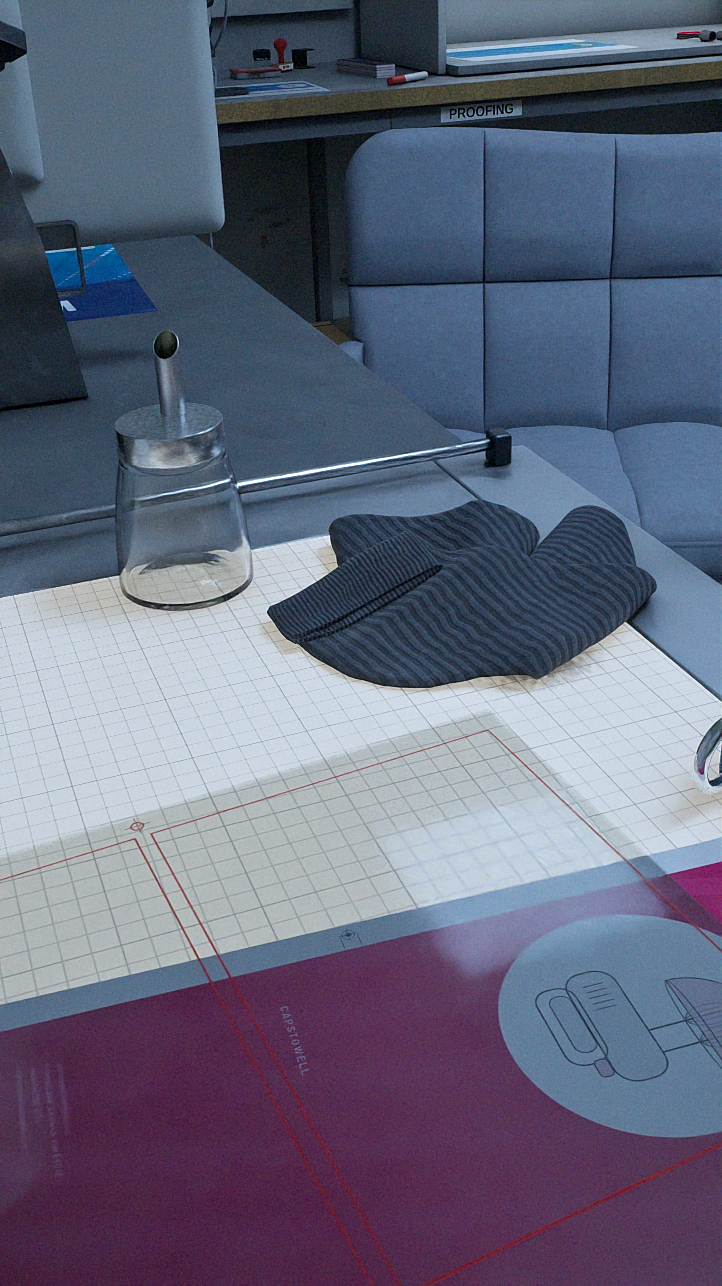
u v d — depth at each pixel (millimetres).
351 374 1103
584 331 2126
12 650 620
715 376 2139
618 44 3181
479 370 2160
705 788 481
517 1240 332
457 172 2060
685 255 2089
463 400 2174
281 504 762
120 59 1004
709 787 482
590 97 2953
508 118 2907
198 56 1023
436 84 2790
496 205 2073
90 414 1038
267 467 923
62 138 1016
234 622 637
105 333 1245
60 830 495
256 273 3566
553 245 2086
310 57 3359
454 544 644
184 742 545
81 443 981
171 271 1458
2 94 978
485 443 795
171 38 1009
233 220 3478
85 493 893
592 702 560
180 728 554
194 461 618
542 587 614
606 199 2065
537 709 557
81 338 1233
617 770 515
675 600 638
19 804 511
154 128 1035
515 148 2049
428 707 561
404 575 620
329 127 2776
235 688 582
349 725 551
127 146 1034
